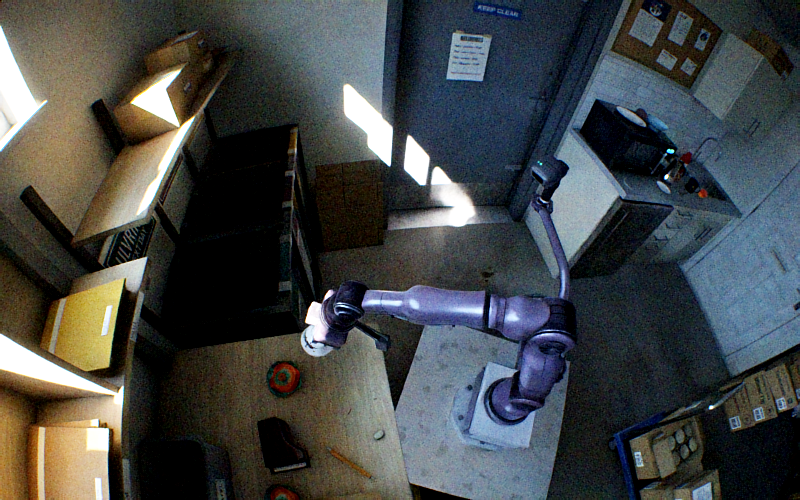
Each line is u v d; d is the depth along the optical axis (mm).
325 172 1630
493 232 2292
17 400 230
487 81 1411
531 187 2043
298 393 775
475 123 1678
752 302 1688
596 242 1717
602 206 1525
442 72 1337
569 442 1648
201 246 942
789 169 1045
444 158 1905
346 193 1757
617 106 1286
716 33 756
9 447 188
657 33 896
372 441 742
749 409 1545
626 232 1661
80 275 455
